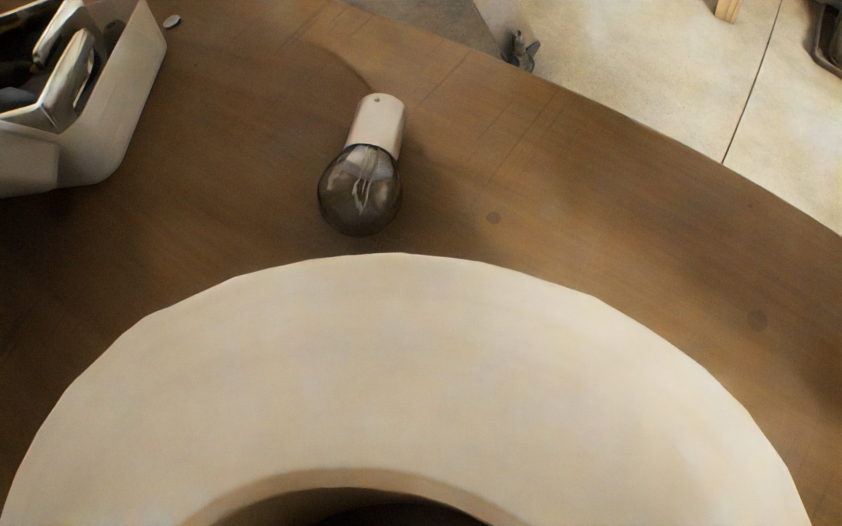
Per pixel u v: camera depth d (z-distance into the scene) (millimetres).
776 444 127
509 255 156
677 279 149
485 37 1427
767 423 130
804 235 151
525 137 173
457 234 160
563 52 1385
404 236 161
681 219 157
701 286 147
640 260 152
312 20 206
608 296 149
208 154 181
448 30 1449
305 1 212
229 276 161
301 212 168
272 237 165
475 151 172
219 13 215
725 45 1375
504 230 160
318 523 130
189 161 181
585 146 170
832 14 1432
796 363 135
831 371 133
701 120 1266
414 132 177
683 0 1462
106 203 177
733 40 1383
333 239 163
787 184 1174
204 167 179
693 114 1275
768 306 143
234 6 216
